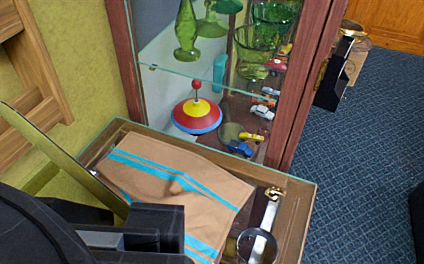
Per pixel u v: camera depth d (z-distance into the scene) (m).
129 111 0.763
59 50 0.520
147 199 0.537
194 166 0.614
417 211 1.560
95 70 0.621
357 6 2.625
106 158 0.619
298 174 1.784
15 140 0.417
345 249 1.488
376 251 1.486
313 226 1.565
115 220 0.305
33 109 0.436
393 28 2.631
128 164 0.611
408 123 2.102
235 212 0.537
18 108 0.435
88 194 0.310
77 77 0.580
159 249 0.130
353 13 2.674
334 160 1.863
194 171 0.606
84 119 0.636
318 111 2.159
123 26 0.590
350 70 2.279
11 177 0.509
